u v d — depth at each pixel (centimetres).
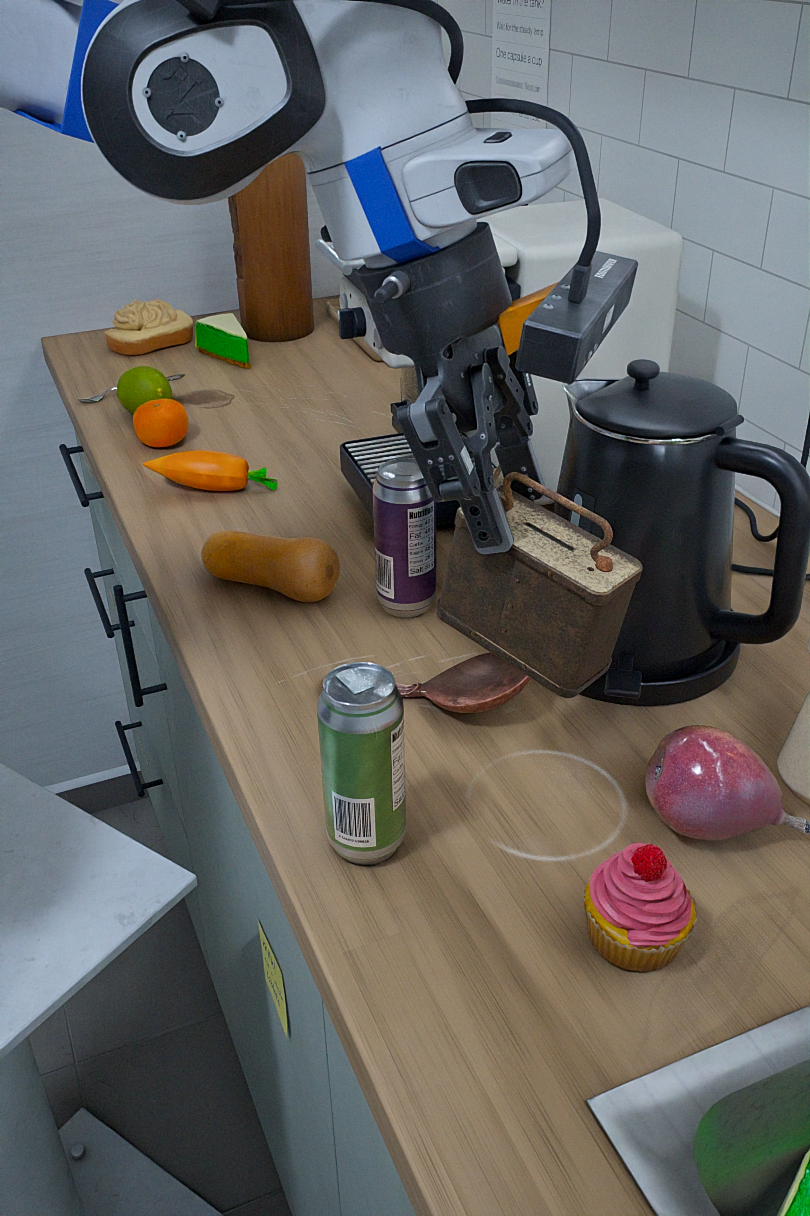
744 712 85.5
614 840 74.2
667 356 107.0
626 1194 54.1
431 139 53.4
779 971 65.1
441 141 53.7
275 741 83.4
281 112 50.7
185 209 160.3
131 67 49.2
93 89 50.6
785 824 72.5
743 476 116.0
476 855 73.2
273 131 51.3
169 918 185.3
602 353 104.2
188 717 115.7
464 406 59.8
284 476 121.3
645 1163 55.1
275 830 75.5
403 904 69.8
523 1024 62.3
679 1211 53.1
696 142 110.9
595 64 123.7
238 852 103.5
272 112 50.5
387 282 55.6
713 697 87.1
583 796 77.8
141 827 203.6
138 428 125.9
